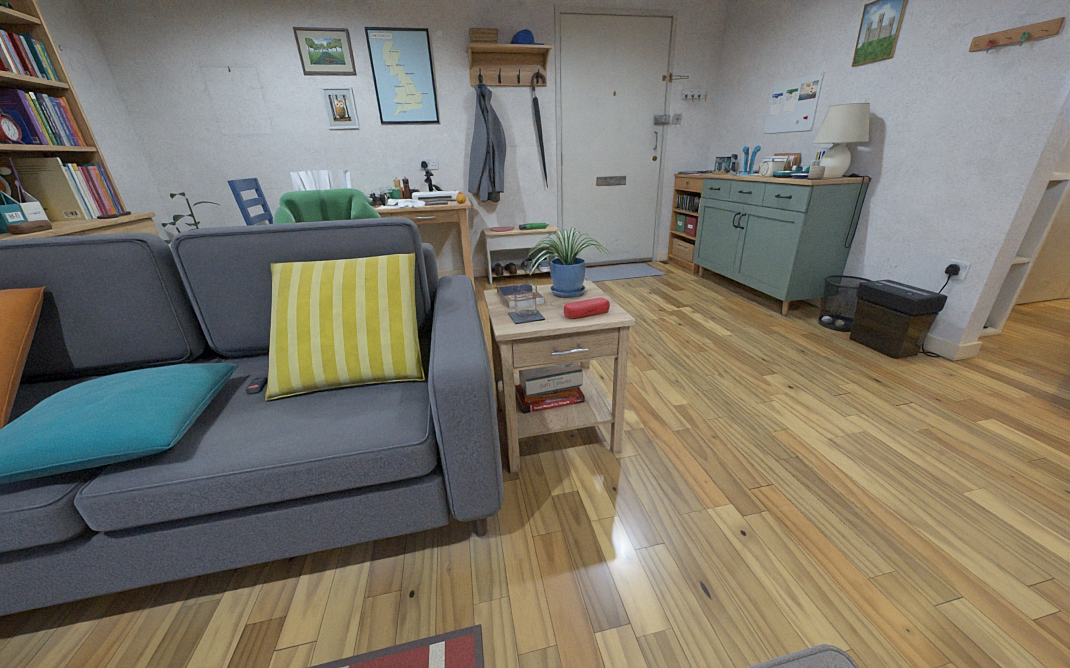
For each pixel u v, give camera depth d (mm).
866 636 920
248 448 921
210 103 2868
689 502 1285
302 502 954
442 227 3543
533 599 1019
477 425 951
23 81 1872
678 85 3511
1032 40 1670
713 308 2848
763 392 1851
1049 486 1301
